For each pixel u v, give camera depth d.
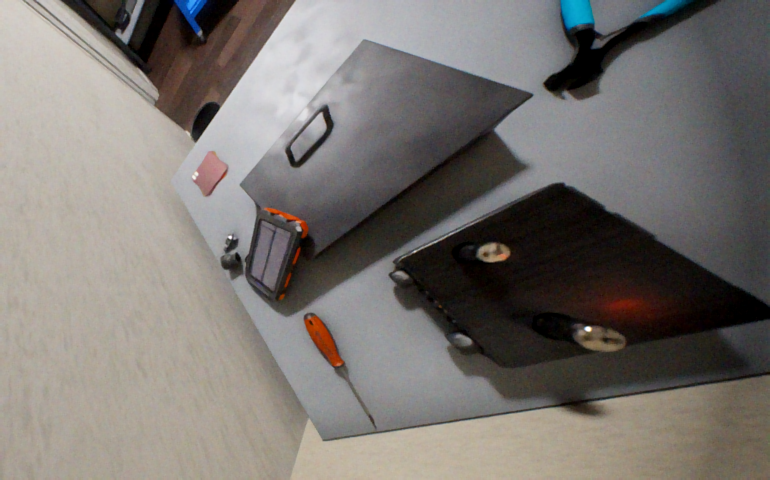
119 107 0.771
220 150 0.424
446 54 0.224
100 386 0.182
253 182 0.315
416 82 0.202
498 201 0.197
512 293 0.167
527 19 0.191
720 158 0.139
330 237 0.244
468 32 0.214
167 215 0.478
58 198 0.286
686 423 0.128
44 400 0.153
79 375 0.176
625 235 0.139
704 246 0.141
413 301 0.231
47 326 0.183
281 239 0.266
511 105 0.166
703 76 0.144
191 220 0.555
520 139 0.191
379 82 0.221
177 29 1.809
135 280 0.286
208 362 0.282
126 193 0.416
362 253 0.263
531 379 0.181
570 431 0.154
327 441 0.279
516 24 0.195
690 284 0.126
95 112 0.579
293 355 0.311
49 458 0.137
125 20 1.762
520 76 0.192
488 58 0.205
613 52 0.164
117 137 0.572
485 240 0.177
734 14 0.139
